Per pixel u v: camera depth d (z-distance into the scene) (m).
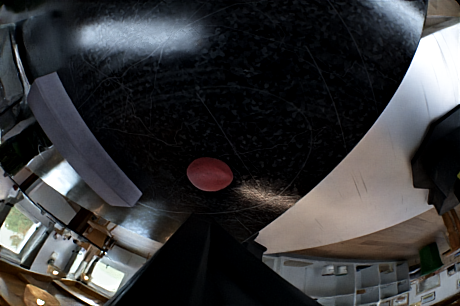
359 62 0.052
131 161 0.129
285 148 0.091
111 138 0.117
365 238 1.466
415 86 0.120
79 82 0.087
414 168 0.185
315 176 0.100
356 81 0.058
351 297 1.390
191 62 0.070
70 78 0.086
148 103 0.090
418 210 0.251
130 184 0.147
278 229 0.392
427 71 0.097
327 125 0.077
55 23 0.052
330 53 0.054
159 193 0.151
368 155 0.208
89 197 0.222
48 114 0.086
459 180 0.095
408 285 1.323
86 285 3.324
